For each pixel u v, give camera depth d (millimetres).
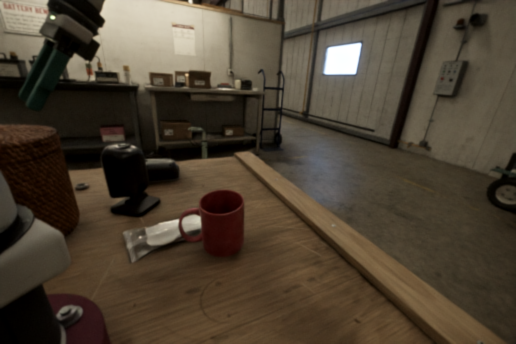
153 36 2907
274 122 4115
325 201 2205
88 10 347
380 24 4479
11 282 155
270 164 3106
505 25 2930
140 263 392
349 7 5090
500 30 2975
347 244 445
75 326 244
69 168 2571
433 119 3795
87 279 356
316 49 6193
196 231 483
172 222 494
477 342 283
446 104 3605
